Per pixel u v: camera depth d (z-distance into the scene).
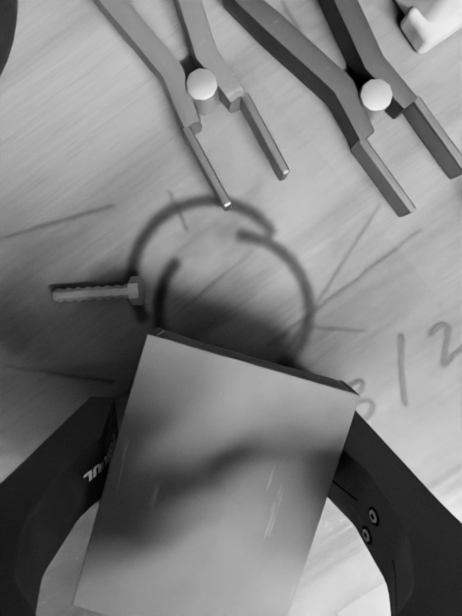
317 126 0.174
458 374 0.179
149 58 0.161
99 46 0.173
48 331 0.181
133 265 0.178
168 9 0.172
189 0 0.158
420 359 0.179
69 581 0.188
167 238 0.178
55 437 0.140
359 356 0.179
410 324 0.178
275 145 0.163
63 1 0.173
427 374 0.179
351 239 0.177
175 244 0.178
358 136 0.163
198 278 0.179
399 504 0.122
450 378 0.179
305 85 0.172
